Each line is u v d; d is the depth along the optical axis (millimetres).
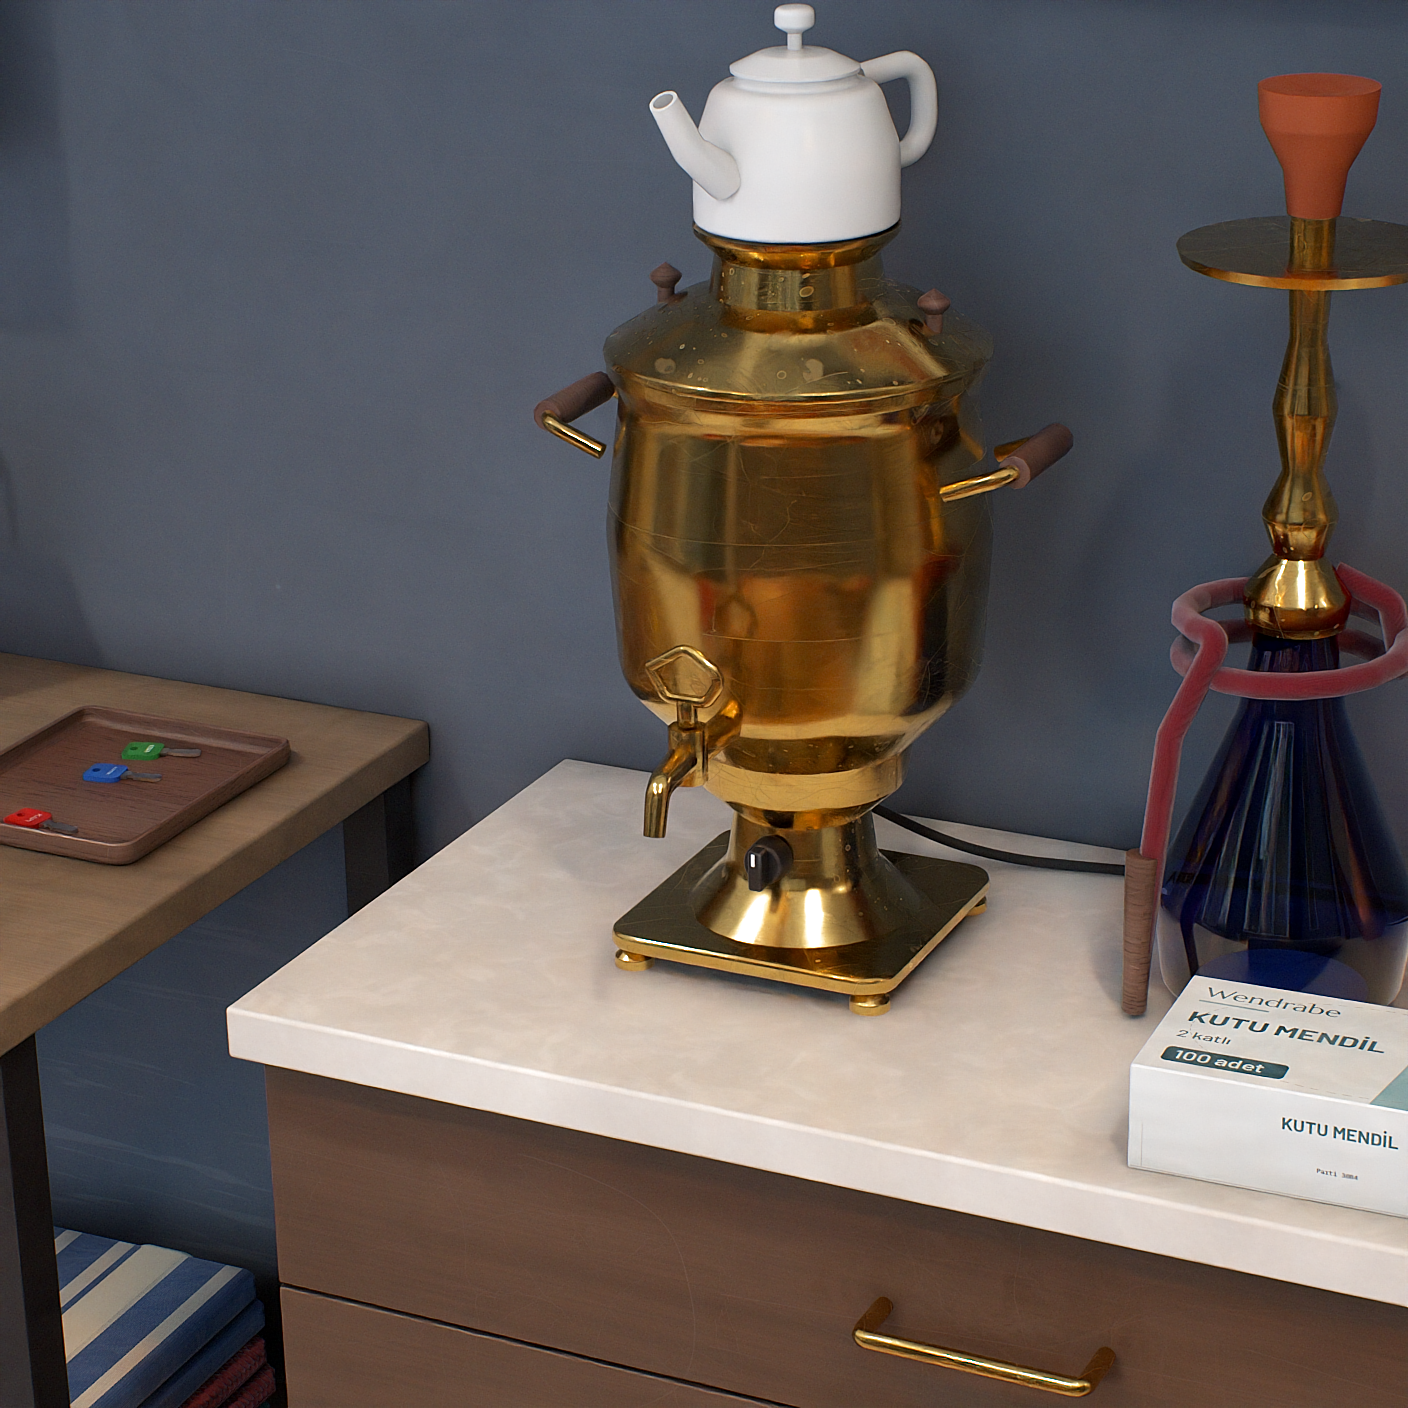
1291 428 1911
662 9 2183
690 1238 1984
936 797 2284
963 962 2082
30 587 2555
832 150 1901
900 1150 1873
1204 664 1926
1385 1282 1771
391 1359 2113
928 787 2284
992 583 2215
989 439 2183
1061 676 2215
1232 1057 1829
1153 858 1969
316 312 2368
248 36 2320
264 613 2471
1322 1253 1781
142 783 2330
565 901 2175
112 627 2534
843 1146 1887
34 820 2266
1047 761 2240
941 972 2070
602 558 2334
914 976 2066
